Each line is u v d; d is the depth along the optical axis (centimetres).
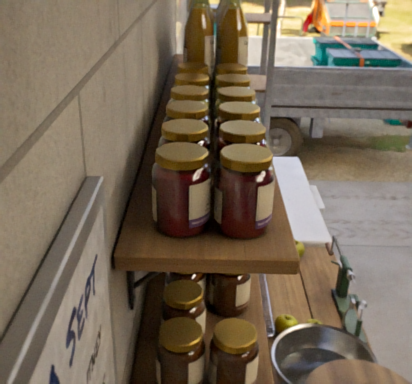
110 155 60.0
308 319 161.8
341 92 455.3
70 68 41.5
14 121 29.6
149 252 61.9
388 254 356.5
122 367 73.4
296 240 191.6
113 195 62.7
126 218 69.2
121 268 62.1
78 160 44.9
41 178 34.8
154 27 105.9
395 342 278.1
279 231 67.0
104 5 54.5
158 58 116.2
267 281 179.3
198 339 74.1
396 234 381.3
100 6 52.5
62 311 34.3
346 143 551.2
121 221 69.3
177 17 180.0
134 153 80.5
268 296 169.1
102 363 48.9
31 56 32.2
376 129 595.0
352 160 508.9
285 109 462.2
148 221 68.6
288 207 231.5
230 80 95.4
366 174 479.2
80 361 39.8
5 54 28.1
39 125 34.1
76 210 41.4
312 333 141.3
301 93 456.0
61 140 39.4
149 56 98.0
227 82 94.9
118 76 64.2
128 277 77.2
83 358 40.8
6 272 29.0
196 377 75.9
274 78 450.3
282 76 449.5
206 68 104.6
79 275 38.8
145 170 83.6
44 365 30.6
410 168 494.7
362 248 362.8
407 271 338.6
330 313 164.6
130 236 65.1
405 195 440.7
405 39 1156.5
